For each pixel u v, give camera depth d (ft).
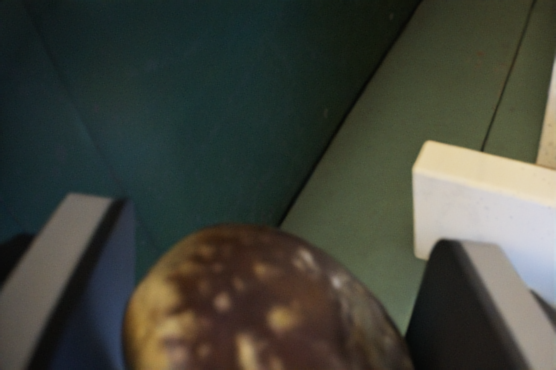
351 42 1.533
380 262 1.342
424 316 0.223
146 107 0.836
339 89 1.546
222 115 1.047
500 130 1.587
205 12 0.902
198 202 1.050
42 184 0.671
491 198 1.087
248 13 1.025
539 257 1.170
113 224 0.166
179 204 0.993
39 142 0.647
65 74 0.660
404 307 1.264
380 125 1.632
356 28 1.538
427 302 0.222
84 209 0.170
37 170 0.656
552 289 1.239
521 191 1.057
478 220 1.154
